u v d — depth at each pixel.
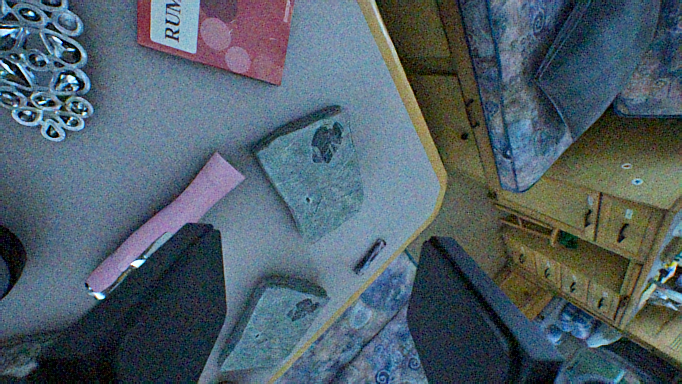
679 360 1.517
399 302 0.955
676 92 0.886
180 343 0.051
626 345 2.138
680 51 0.805
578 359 8.001
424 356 0.069
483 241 1.998
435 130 1.181
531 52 0.722
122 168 0.204
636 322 1.698
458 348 0.053
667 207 0.917
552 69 0.682
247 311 0.294
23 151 0.175
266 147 0.223
